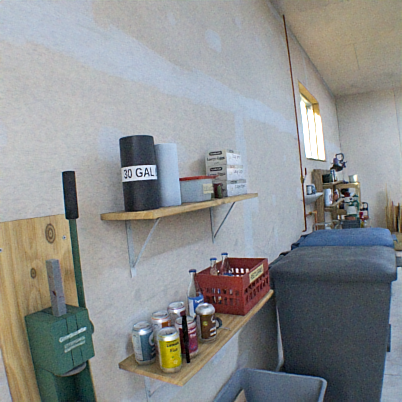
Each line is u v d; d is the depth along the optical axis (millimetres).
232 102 1910
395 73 5295
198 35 1604
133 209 944
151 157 965
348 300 1628
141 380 1063
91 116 970
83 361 719
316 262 1782
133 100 1144
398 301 3523
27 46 781
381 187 6536
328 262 1751
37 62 808
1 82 718
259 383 1601
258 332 2029
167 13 1369
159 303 1189
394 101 6307
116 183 1046
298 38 3793
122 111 1091
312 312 1733
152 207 956
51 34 847
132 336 968
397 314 3193
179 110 1403
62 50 881
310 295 1730
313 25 3446
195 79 1544
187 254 1378
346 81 5736
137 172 940
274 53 2837
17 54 755
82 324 731
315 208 3891
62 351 673
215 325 1097
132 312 1061
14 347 676
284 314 1817
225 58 1874
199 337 1089
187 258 1376
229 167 1448
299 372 1801
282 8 3049
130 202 947
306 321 1754
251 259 1596
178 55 1425
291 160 3017
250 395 1622
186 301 1345
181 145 1398
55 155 850
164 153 1055
